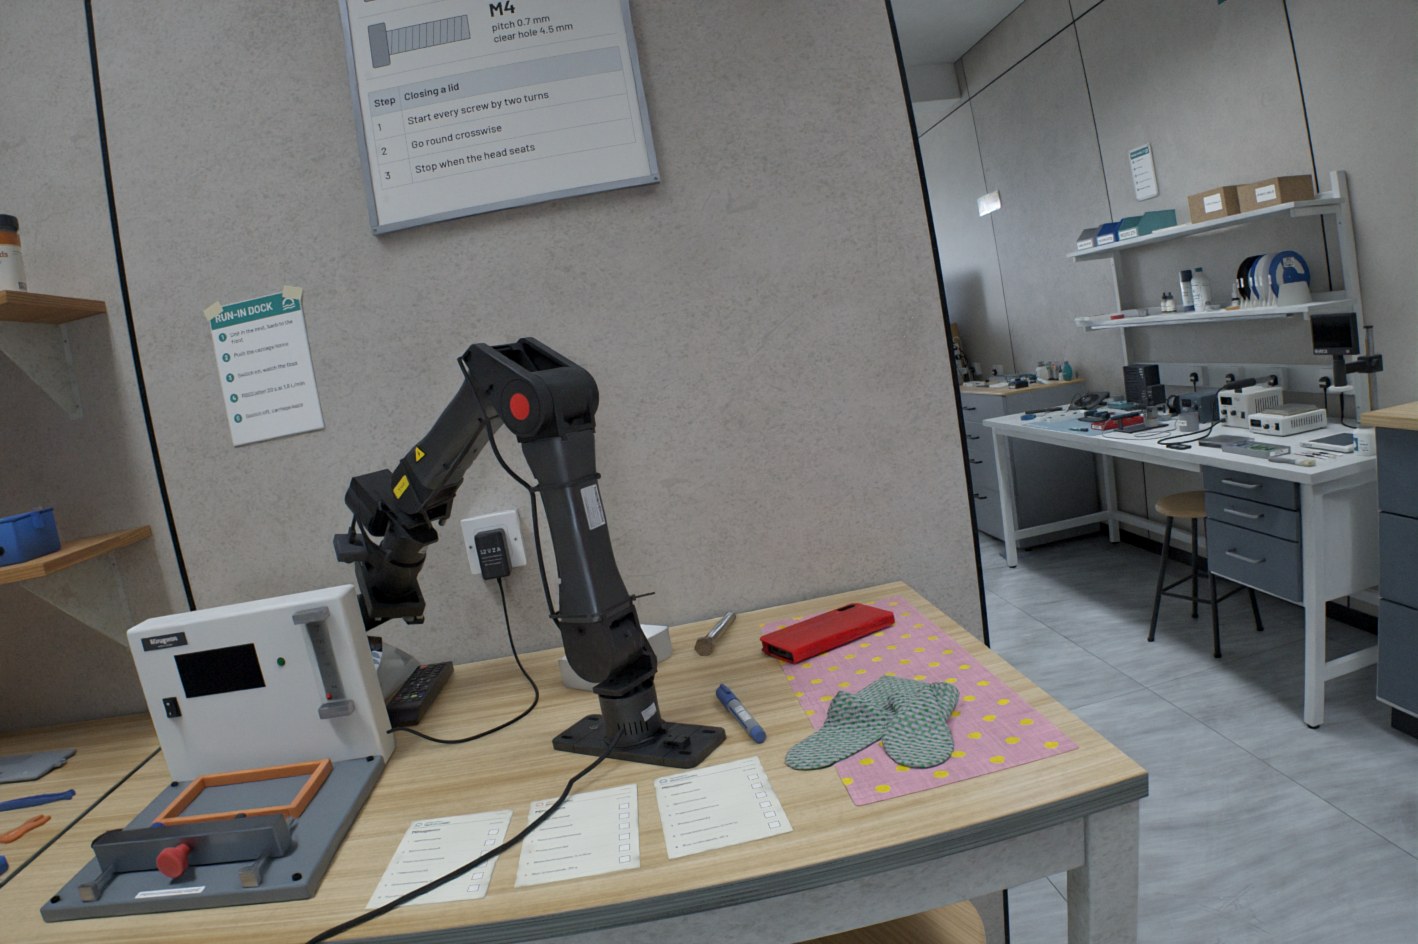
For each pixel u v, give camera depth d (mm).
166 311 1188
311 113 1174
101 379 1190
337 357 1221
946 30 4402
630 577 1298
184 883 678
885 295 1281
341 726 923
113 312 1180
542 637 1297
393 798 848
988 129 4811
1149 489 3899
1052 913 1671
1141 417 3216
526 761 899
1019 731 767
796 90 1232
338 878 698
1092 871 661
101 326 1180
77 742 1131
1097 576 3778
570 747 903
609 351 1256
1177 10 2908
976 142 5014
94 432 1198
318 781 858
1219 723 2264
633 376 1263
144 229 1170
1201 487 3471
